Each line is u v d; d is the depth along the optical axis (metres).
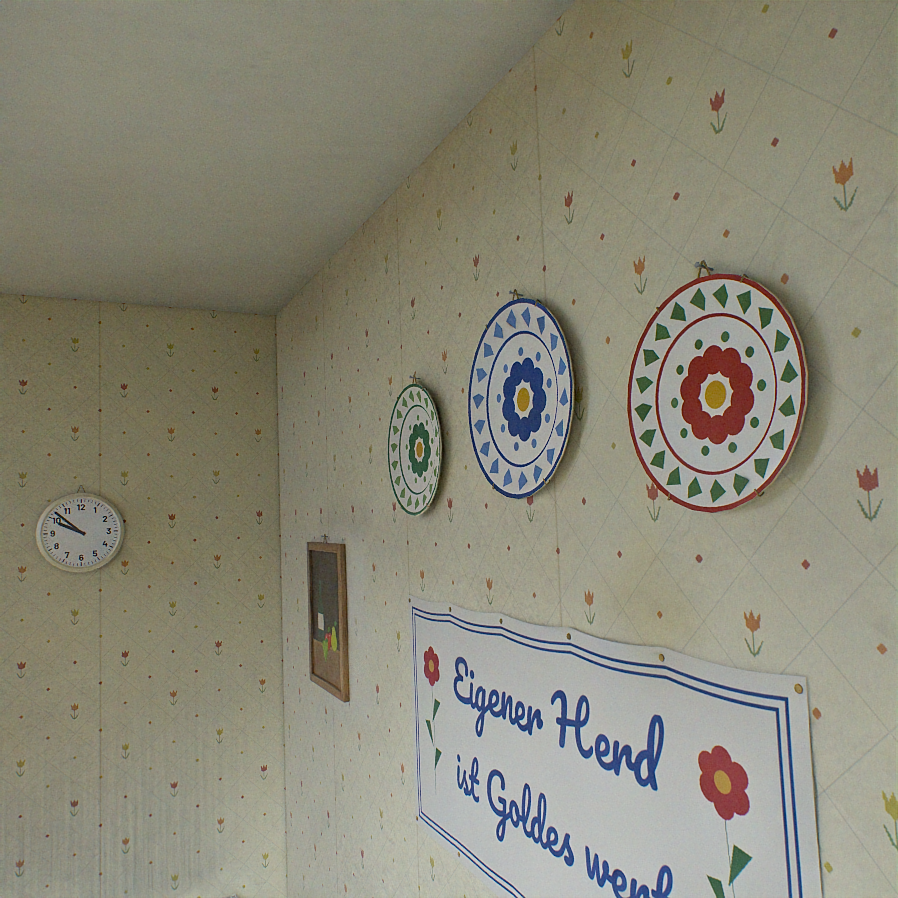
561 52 1.037
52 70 1.120
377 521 1.670
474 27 1.056
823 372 0.674
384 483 1.632
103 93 1.184
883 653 0.624
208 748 2.312
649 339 0.848
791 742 0.699
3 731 2.083
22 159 1.387
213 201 1.600
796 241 0.699
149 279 2.099
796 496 0.699
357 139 1.359
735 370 0.754
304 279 2.151
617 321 0.929
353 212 1.686
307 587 2.175
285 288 2.229
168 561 2.307
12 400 2.160
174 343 2.369
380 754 1.653
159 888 2.220
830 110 0.668
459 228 1.313
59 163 1.408
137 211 1.637
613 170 0.937
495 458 1.167
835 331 0.663
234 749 2.344
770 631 0.725
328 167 1.464
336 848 1.931
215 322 2.430
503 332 1.144
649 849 0.870
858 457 0.643
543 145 1.077
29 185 1.494
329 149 1.392
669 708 0.844
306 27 1.043
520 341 1.116
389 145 1.386
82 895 2.133
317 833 2.083
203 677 2.323
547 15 1.037
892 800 0.617
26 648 2.124
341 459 1.896
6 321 2.171
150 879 2.211
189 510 2.346
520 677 1.122
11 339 2.173
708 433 0.786
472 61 1.136
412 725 1.488
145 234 1.770
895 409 0.615
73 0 0.973
